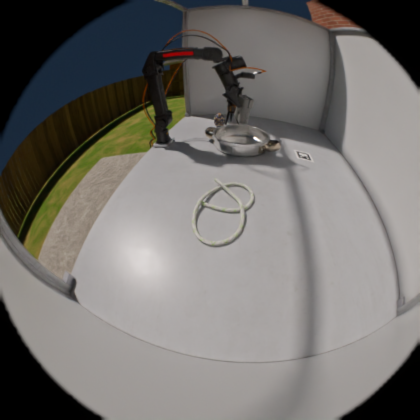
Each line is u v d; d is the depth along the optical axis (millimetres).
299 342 211
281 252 342
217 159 578
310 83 671
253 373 131
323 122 849
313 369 104
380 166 390
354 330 194
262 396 59
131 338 195
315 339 208
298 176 524
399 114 158
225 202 438
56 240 1116
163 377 82
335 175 549
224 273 314
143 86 5810
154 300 271
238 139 692
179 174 521
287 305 265
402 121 159
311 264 318
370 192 478
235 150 568
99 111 3742
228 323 249
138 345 168
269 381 95
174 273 311
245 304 272
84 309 213
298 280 297
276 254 339
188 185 483
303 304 262
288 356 194
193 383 84
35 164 1648
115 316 235
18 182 1028
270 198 449
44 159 1990
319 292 274
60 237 1149
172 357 165
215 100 918
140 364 94
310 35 320
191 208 424
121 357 90
